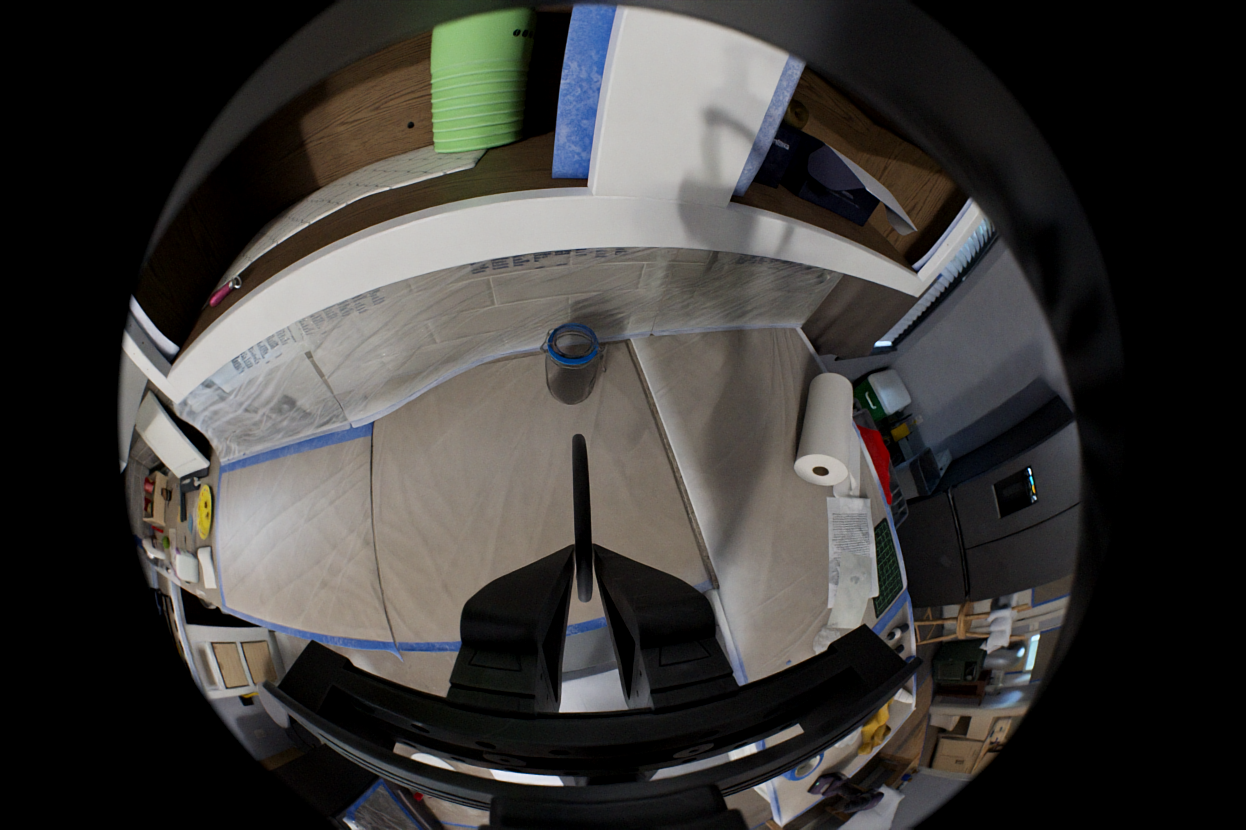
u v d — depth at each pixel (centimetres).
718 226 18.3
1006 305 71.3
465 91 12.1
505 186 14.3
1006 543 51.8
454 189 13.9
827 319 94.6
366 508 44.4
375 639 32.3
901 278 28.3
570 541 51.2
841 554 56.7
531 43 10.4
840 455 53.7
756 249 21.0
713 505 58.7
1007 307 70.9
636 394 67.9
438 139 16.2
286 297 9.6
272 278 8.4
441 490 50.5
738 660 42.8
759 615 48.5
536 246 16.4
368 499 45.4
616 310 66.1
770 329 88.5
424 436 54.6
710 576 51.7
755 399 73.4
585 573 11.8
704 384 72.5
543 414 61.8
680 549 53.5
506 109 15.9
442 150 17.3
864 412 107.8
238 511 28.6
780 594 51.0
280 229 11.4
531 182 14.9
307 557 34.5
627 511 55.5
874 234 32.6
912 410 186.3
